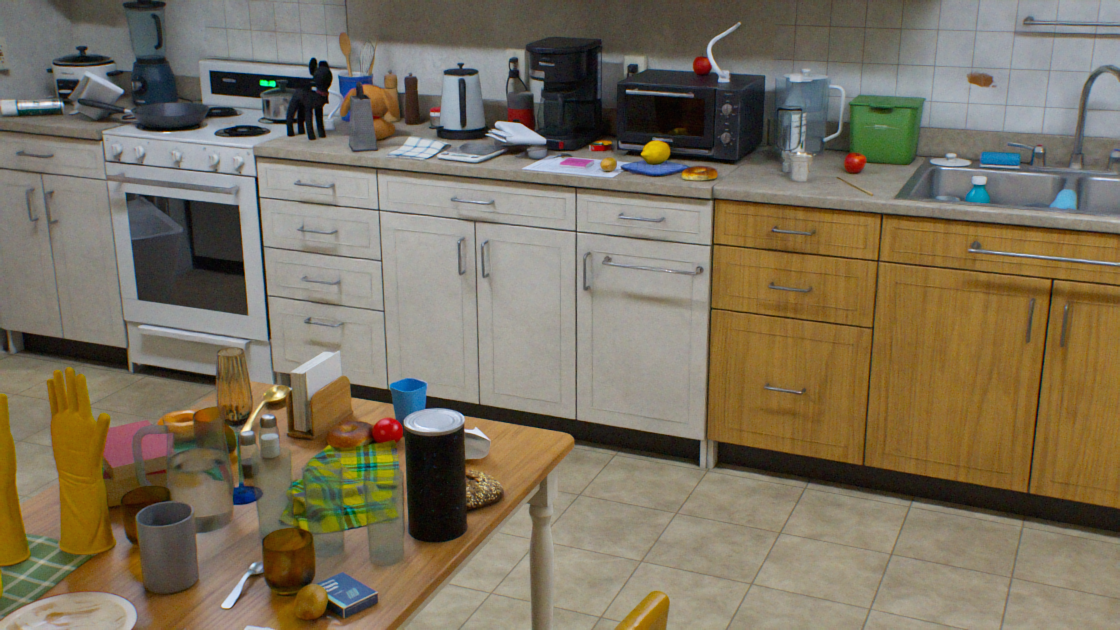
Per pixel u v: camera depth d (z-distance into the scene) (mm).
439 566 2198
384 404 2838
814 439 4056
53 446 2231
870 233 3802
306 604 2031
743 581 3598
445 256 4354
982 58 4135
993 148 4188
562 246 4178
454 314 4407
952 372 3832
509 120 4579
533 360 4343
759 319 4008
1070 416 3743
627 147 4307
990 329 3754
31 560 2234
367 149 4404
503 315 4336
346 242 4487
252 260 4652
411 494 2267
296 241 4564
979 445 3866
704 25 4442
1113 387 3676
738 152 4163
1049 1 4020
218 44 5187
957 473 3916
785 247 3910
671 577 3617
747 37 4399
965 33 4133
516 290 4289
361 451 2613
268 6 5051
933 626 3398
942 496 4034
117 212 4816
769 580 3603
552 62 4310
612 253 4117
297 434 2679
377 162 4329
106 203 4831
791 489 4108
